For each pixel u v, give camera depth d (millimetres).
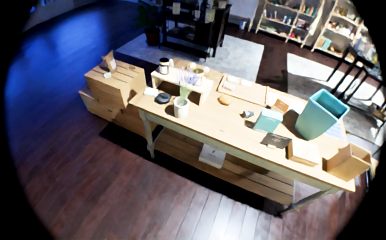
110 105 1705
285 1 3856
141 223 1343
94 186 1500
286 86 2903
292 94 2755
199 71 1051
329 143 1058
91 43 3327
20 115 1927
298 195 1615
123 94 1505
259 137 1044
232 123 1101
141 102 1153
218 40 3081
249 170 1531
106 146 1801
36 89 2284
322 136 1095
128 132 1954
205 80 1223
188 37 3303
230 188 1625
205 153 1520
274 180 1480
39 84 2362
